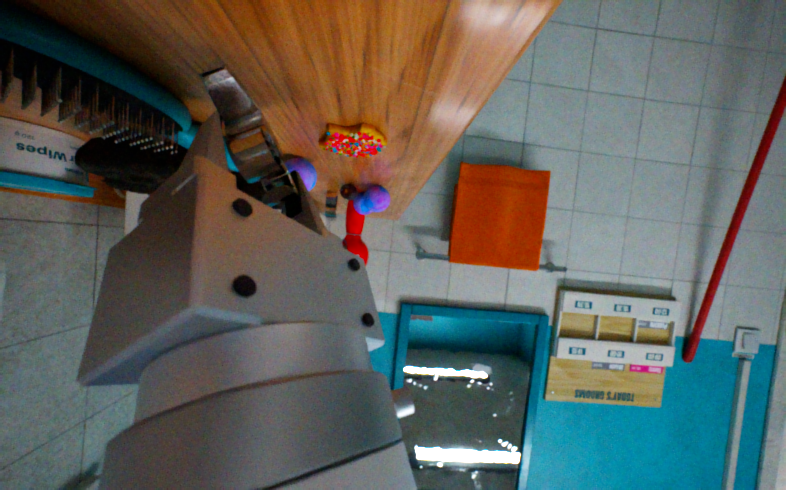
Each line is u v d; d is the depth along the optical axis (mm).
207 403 63
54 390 547
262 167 135
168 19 118
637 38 991
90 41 140
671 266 1044
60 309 541
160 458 59
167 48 138
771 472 1098
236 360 72
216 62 144
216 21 116
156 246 83
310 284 104
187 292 67
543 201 919
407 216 966
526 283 1008
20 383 494
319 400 70
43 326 517
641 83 1001
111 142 248
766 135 900
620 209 1019
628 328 1032
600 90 991
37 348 512
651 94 1005
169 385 71
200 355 72
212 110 204
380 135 212
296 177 174
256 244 90
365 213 466
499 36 108
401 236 968
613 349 1006
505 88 968
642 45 994
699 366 1073
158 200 101
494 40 111
